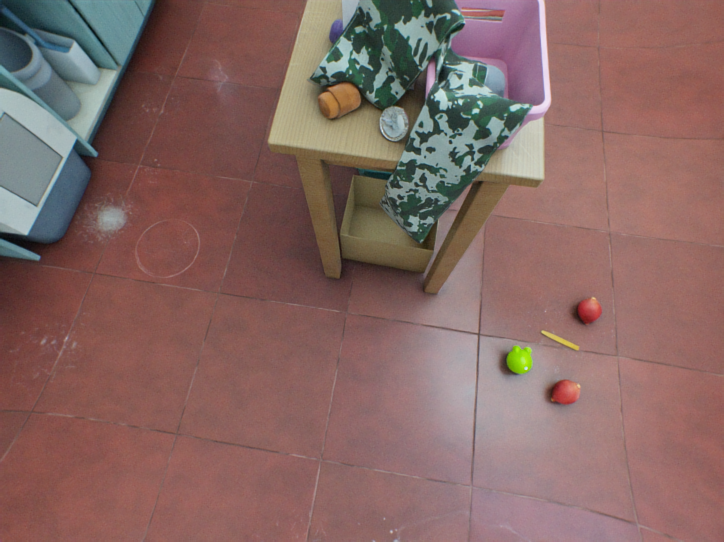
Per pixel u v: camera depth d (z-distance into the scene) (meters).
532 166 0.637
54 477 1.171
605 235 1.429
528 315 1.328
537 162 0.640
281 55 1.732
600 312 1.264
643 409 1.225
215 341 1.302
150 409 1.230
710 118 1.597
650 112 1.616
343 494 1.148
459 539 1.108
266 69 1.704
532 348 1.290
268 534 1.114
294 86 0.696
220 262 1.398
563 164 1.533
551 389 1.245
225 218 1.458
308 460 1.179
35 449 1.197
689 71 1.678
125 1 1.584
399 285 1.365
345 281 1.371
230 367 1.273
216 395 1.243
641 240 1.421
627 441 1.194
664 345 1.292
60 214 1.397
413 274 1.379
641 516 1.133
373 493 1.148
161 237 1.432
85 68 1.516
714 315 1.327
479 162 0.619
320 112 0.676
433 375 1.261
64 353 1.291
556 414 1.220
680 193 1.486
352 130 0.663
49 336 1.310
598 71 1.696
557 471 1.166
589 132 1.585
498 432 1.203
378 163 0.658
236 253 1.410
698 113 1.607
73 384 1.257
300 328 1.315
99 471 1.172
